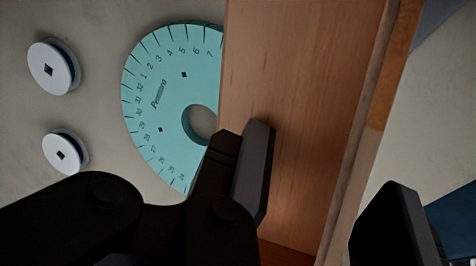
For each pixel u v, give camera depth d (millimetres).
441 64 270
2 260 55
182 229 74
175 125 373
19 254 56
